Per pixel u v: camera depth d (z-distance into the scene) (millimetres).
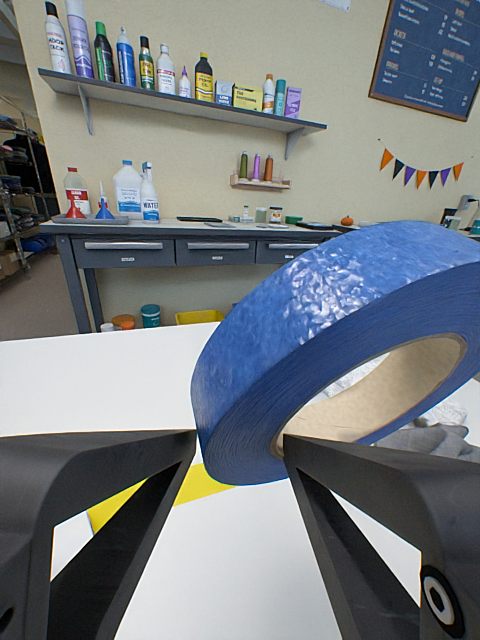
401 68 1516
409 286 51
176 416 371
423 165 1881
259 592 211
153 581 213
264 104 1256
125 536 62
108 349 513
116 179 1154
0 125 2920
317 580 220
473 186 2145
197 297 1724
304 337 53
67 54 969
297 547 240
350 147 1630
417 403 115
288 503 274
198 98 1155
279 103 1280
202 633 189
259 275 1814
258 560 229
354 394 135
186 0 1095
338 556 59
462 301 63
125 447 52
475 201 2231
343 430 127
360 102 1529
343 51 1381
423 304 58
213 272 1684
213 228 1132
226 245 1188
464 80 1688
